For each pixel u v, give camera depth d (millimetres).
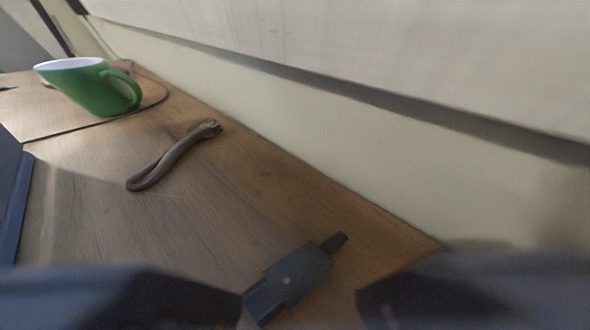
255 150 249
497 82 66
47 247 151
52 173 216
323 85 142
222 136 275
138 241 155
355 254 147
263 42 132
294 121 199
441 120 101
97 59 297
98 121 308
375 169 160
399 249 150
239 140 267
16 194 176
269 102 209
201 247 151
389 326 61
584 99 55
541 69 57
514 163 91
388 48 82
